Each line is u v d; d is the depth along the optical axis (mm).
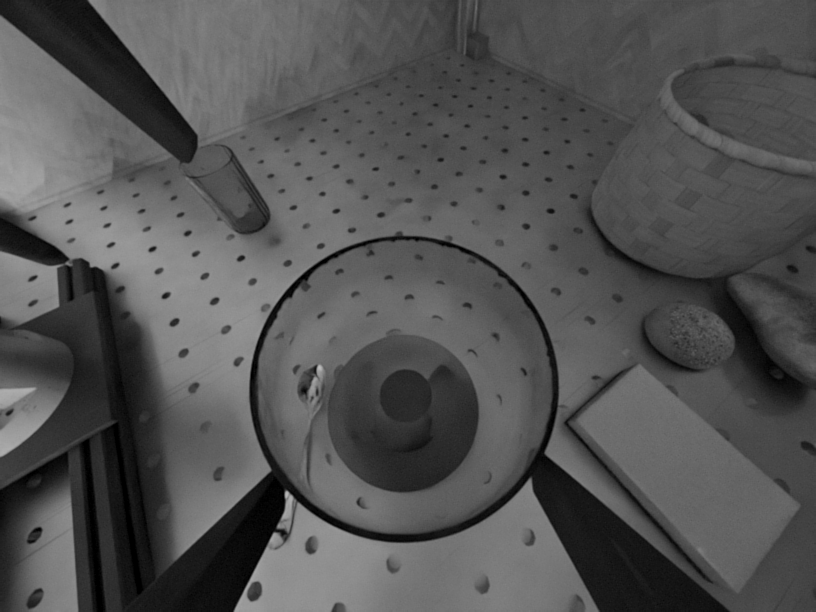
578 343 313
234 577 73
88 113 431
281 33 492
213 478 265
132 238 425
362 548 235
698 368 283
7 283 393
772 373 296
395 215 423
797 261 352
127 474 259
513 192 436
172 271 390
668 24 408
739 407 274
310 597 222
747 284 304
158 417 294
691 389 284
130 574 216
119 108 80
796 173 227
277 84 538
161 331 344
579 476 252
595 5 462
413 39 621
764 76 322
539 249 379
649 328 302
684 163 270
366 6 534
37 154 430
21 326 314
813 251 362
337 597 221
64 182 467
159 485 264
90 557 216
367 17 546
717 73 328
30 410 251
